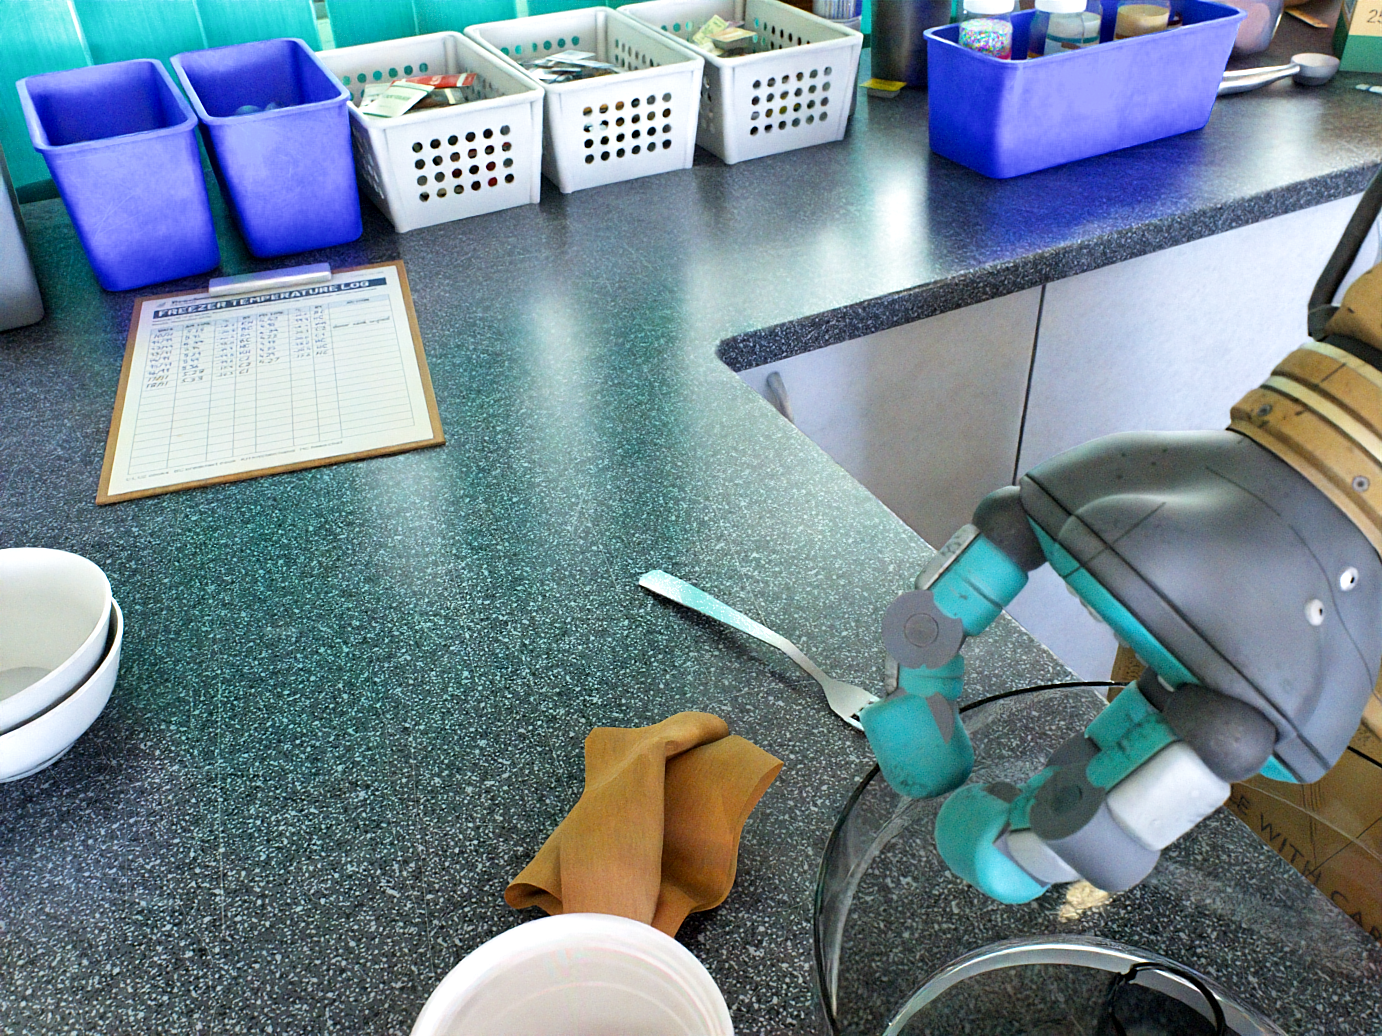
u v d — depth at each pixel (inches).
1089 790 11.40
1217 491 11.67
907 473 44.98
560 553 28.25
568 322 37.85
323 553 28.51
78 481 31.32
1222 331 49.56
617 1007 15.46
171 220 39.93
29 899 20.78
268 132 39.78
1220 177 46.12
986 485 47.55
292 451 31.91
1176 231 43.68
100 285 40.47
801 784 22.36
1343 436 11.55
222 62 46.10
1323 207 48.41
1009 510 12.99
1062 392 46.76
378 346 36.59
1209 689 11.11
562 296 39.37
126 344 37.28
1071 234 42.20
